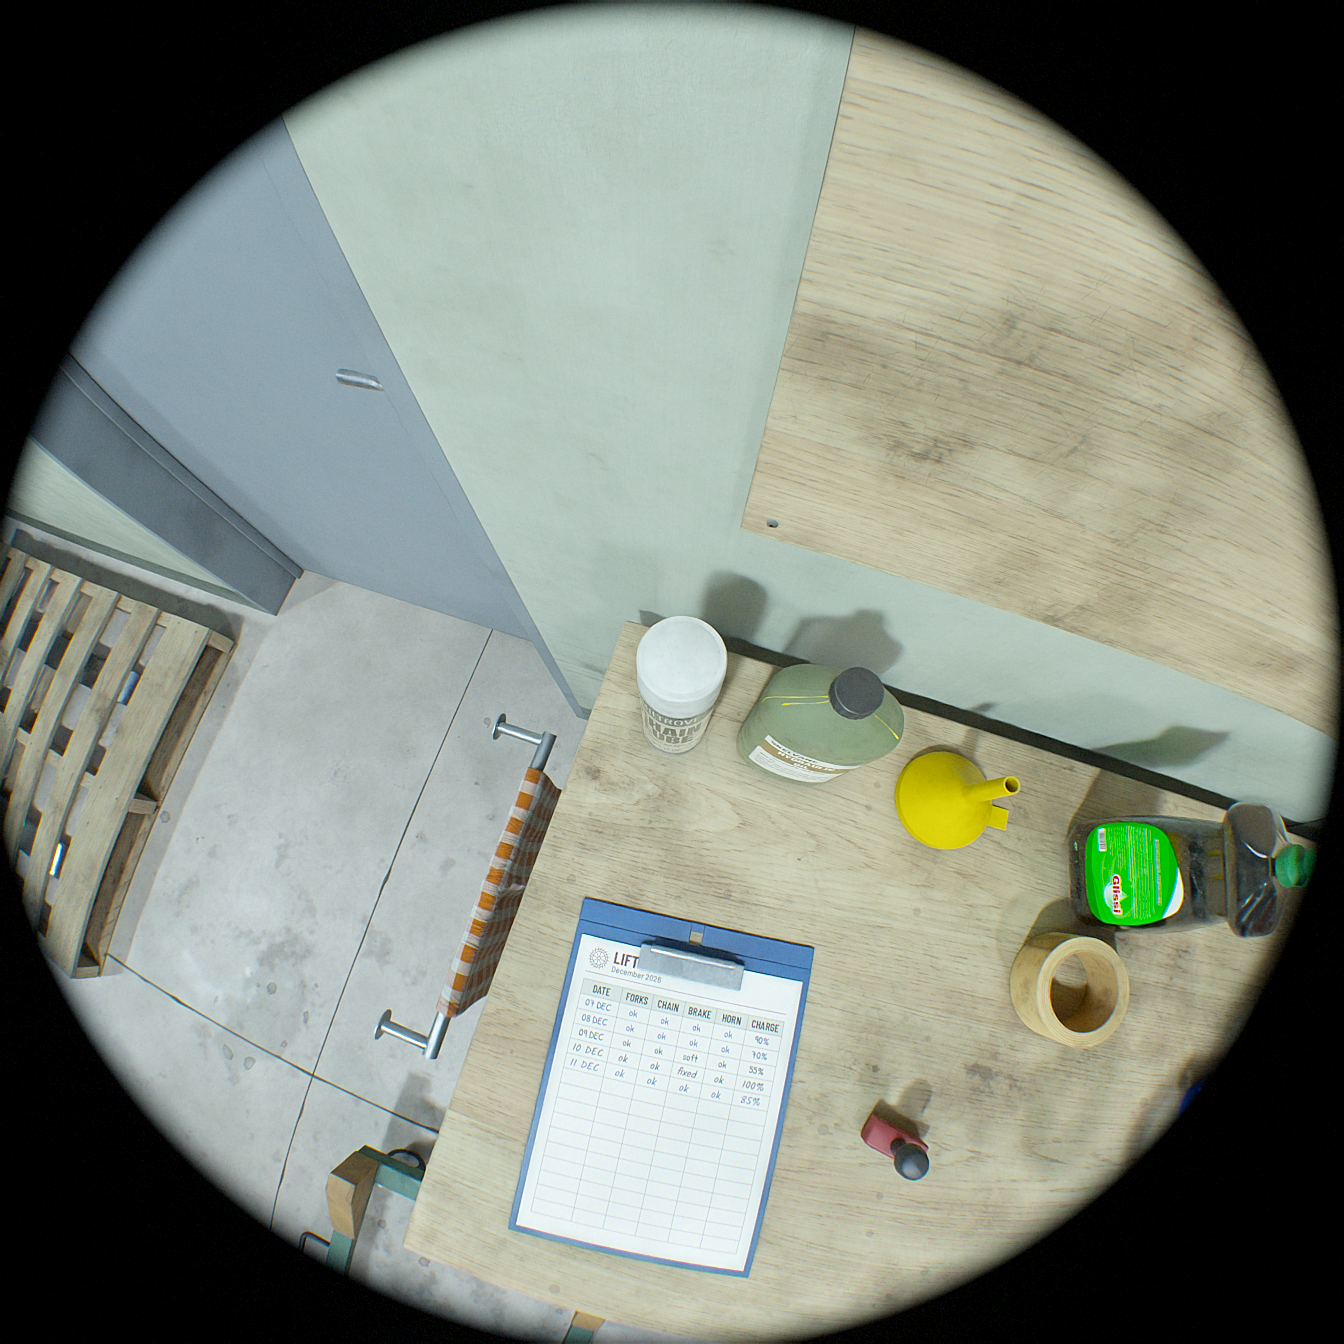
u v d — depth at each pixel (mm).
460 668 1583
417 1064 1295
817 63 170
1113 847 517
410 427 482
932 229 201
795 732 428
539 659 1591
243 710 1544
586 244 274
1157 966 546
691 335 310
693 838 588
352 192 274
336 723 1536
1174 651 390
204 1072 1266
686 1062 524
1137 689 491
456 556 1177
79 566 1681
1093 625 399
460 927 1390
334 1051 1298
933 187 186
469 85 207
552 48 186
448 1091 1279
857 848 586
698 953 554
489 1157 500
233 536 1385
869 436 313
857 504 370
